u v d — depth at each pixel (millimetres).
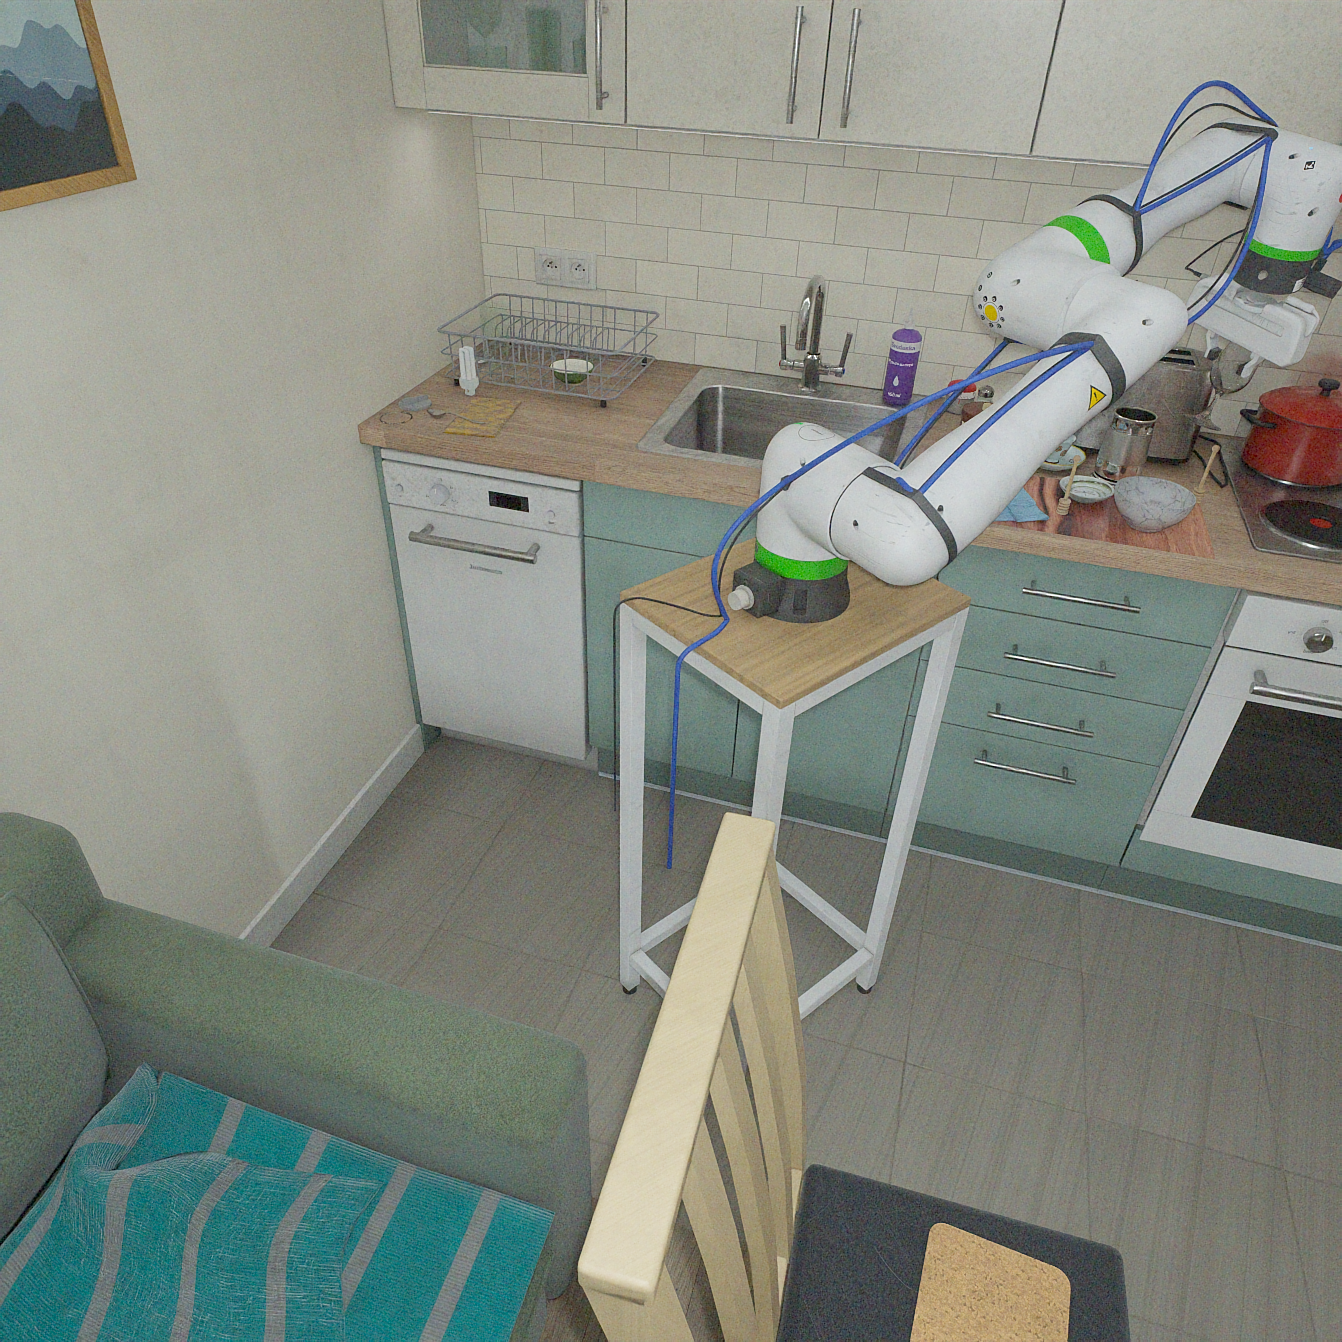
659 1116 704
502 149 2220
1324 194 1368
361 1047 1215
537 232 2302
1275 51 1481
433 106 1897
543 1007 1971
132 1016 1278
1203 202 1428
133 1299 1113
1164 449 1945
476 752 2588
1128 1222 1665
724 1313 851
